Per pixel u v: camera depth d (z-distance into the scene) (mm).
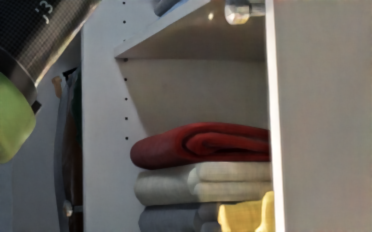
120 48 1745
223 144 1486
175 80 1806
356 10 1043
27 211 2400
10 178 2440
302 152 1000
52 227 2407
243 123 1821
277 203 996
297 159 997
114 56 1780
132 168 1758
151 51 1724
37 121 2446
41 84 2465
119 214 1737
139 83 1789
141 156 1633
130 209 1743
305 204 990
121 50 1739
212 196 1450
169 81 1803
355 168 1010
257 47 1704
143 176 1668
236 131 1502
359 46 1036
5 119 546
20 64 566
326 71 1022
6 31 567
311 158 1001
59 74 2480
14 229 2385
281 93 1006
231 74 1834
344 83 1025
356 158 1012
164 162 1558
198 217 1453
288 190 989
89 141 1748
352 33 1037
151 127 1779
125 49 1715
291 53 1017
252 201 1301
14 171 2410
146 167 1672
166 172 1561
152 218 1612
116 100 1773
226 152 1528
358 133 1018
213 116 1810
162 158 1538
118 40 1795
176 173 1513
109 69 1781
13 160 2415
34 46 571
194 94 1810
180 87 1806
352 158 1011
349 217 999
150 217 1623
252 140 1494
